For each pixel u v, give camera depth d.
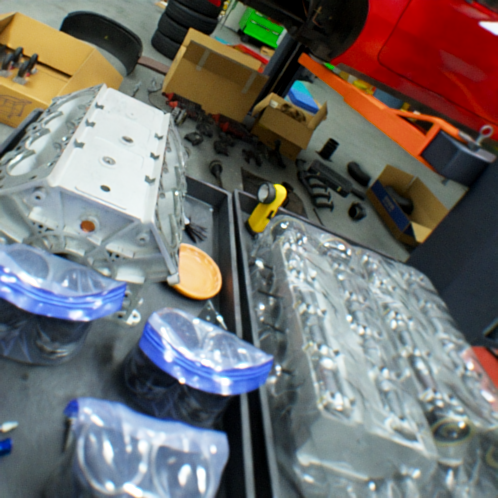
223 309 1.037
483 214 1.668
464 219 1.734
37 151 0.986
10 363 0.732
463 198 1.780
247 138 3.993
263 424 0.782
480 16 2.172
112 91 1.193
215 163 3.237
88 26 4.301
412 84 2.277
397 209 3.901
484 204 1.682
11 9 4.160
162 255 0.826
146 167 0.949
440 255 1.764
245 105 4.157
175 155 1.217
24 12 4.248
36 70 3.336
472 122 2.385
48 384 0.732
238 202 1.389
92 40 4.365
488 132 2.416
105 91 1.181
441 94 2.296
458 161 1.743
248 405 0.853
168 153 1.222
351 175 4.616
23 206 0.796
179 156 1.210
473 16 2.165
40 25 3.549
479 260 1.633
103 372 0.792
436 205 3.983
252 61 4.438
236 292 1.034
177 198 1.027
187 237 1.228
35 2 4.634
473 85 2.254
